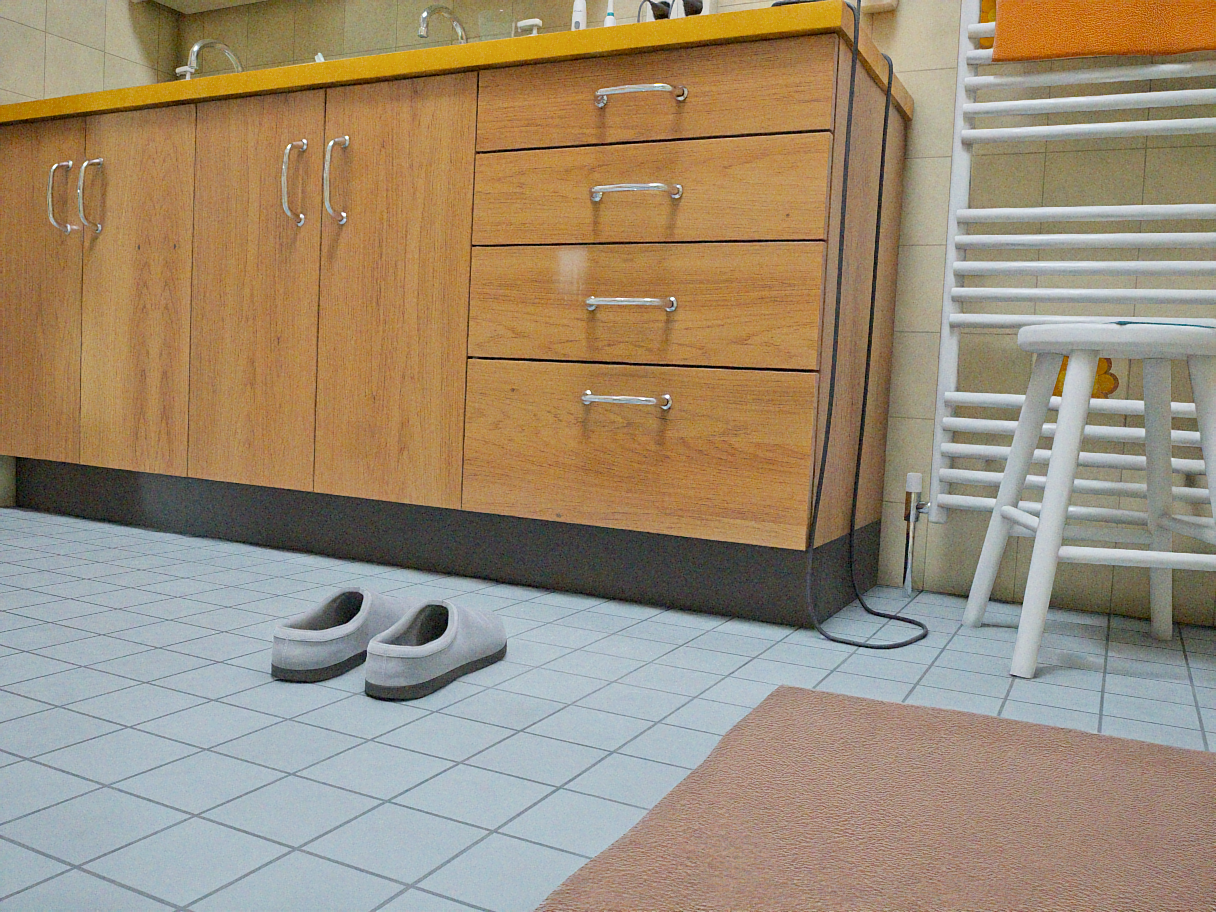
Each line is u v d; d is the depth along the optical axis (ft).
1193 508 5.316
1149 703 3.872
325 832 2.471
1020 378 5.668
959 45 5.445
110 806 2.545
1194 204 4.963
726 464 4.773
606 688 3.758
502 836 2.501
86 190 6.657
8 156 7.004
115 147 6.519
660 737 3.263
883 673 4.135
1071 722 3.601
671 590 5.173
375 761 2.941
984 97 5.691
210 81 6.048
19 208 6.970
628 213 4.944
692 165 4.789
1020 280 5.648
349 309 5.721
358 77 5.559
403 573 5.714
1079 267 5.186
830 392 4.585
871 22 5.947
